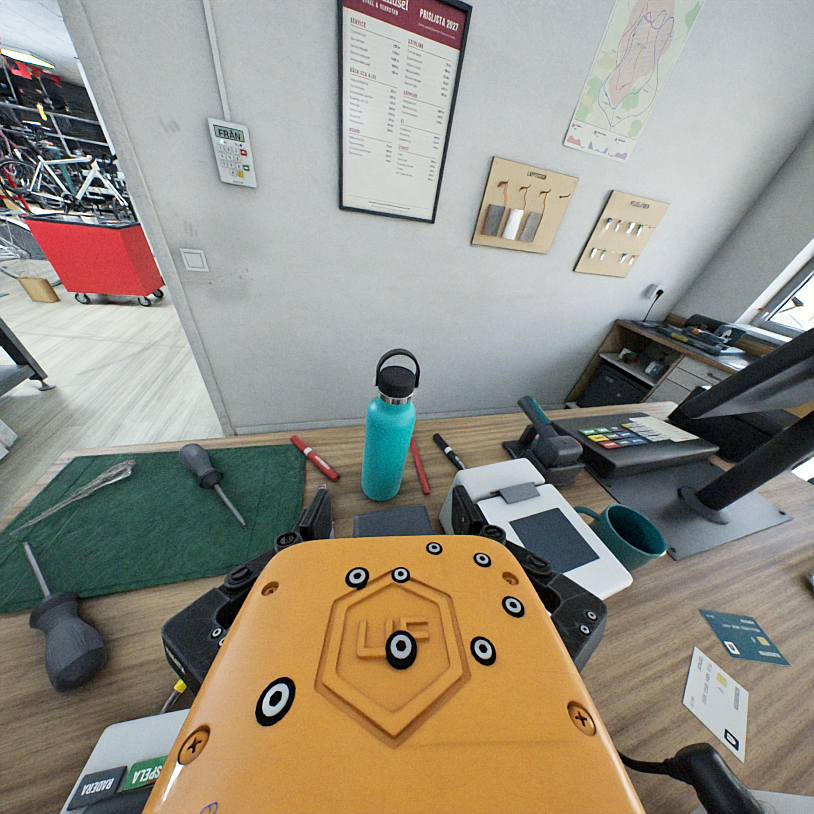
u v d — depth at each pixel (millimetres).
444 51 938
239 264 1168
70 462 443
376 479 427
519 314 1728
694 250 1781
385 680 63
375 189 1127
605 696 309
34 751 231
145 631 300
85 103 6652
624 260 1665
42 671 267
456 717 56
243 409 1625
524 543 300
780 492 637
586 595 107
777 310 1724
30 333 2310
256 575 114
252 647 70
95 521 378
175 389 1993
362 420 1928
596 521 417
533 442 640
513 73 1022
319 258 1234
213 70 839
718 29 1102
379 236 1243
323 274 1280
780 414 674
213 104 880
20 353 1651
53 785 220
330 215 1146
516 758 50
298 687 61
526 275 1568
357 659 67
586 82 1095
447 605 80
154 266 3106
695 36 1097
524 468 399
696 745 222
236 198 1035
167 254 1073
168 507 407
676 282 1917
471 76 997
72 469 434
